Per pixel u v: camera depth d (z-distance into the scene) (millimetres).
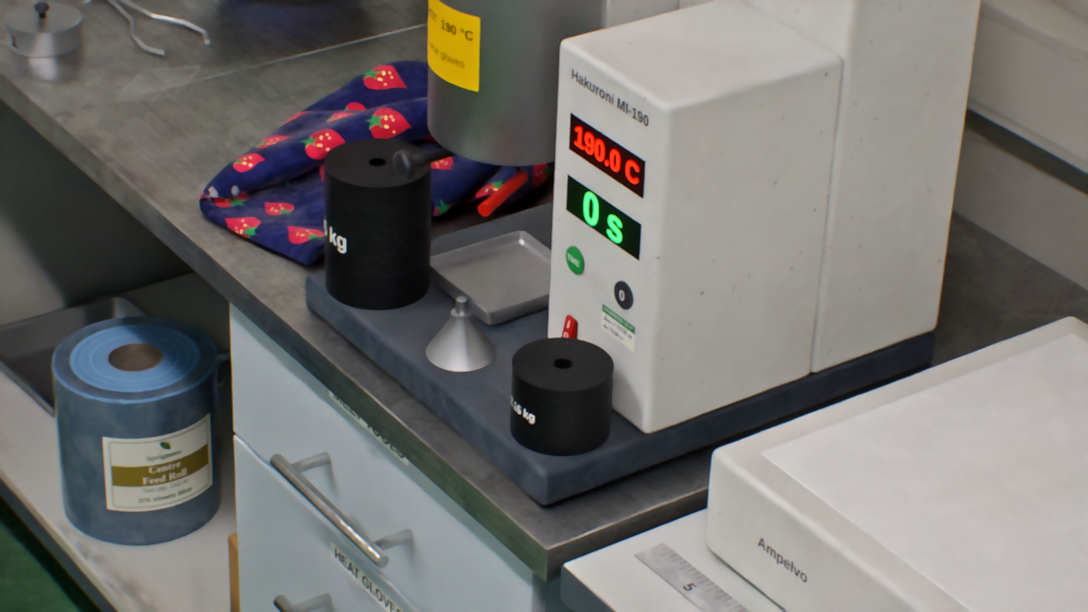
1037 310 2055
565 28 1828
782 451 1697
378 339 1926
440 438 1858
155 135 2271
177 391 2809
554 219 1836
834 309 1874
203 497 2909
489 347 1899
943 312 2047
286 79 2384
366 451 1989
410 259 1946
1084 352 1826
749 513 1682
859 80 1776
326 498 1992
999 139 2132
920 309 1935
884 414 1743
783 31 1791
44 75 2371
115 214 3400
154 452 2827
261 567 2230
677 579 1715
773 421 1895
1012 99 2030
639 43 1763
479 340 1890
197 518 2912
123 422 2802
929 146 1854
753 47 1765
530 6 1807
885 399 1763
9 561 3195
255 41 2456
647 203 1728
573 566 1725
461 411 1845
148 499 2857
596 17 1857
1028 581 1579
